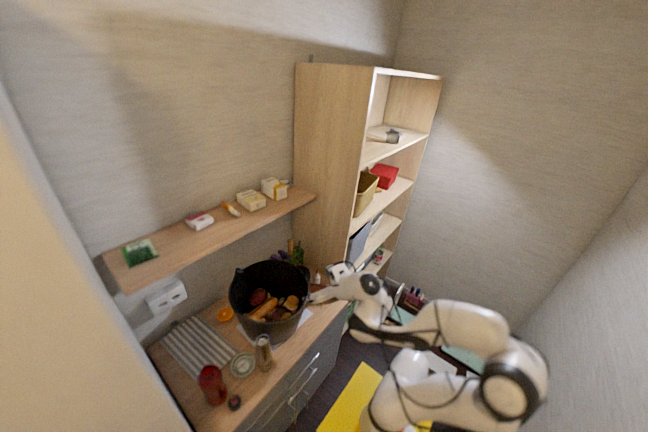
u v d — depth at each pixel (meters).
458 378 0.580
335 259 1.303
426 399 0.585
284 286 1.175
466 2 1.317
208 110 0.814
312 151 1.125
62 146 0.559
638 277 0.857
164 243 0.772
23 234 0.214
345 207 1.123
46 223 0.225
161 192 0.794
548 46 1.171
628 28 0.960
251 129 0.981
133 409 0.395
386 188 1.669
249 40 0.829
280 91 1.021
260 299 1.093
